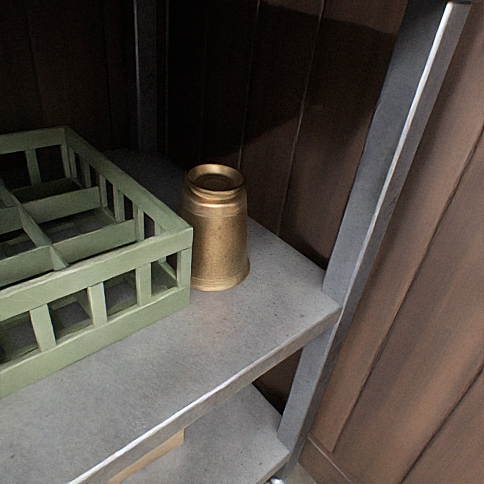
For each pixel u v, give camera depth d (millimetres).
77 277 309
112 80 659
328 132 496
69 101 631
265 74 546
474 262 411
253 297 450
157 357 369
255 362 379
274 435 657
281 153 568
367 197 386
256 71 556
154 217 405
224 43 586
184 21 638
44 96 604
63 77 608
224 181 438
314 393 551
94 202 495
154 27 617
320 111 496
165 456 609
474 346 439
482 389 447
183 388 347
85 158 492
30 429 303
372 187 378
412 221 449
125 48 647
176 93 714
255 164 616
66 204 471
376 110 352
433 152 408
